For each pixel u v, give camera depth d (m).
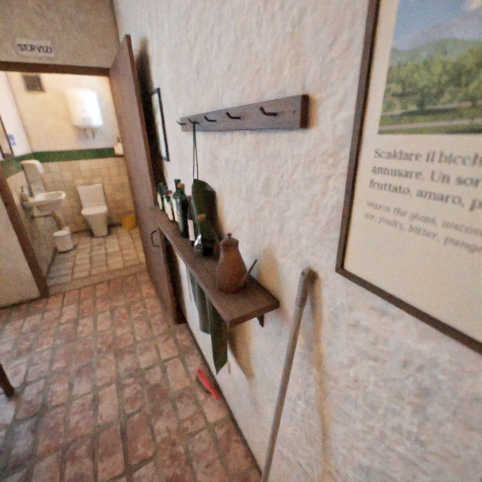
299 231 0.611
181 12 0.958
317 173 0.520
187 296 2.046
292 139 0.565
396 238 0.392
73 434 1.480
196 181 1.106
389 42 0.343
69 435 1.476
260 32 0.584
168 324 2.302
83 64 2.290
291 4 0.488
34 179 3.337
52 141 4.018
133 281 2.982
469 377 0.350
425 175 0.338
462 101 0.289
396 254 0.398
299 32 0.485
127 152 2.444
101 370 1.874
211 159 1.001
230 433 1.457
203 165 1.094
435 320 0.361
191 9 0.877
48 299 2.715
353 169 0.427
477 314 0.320
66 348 2.079
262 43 0.586
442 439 0.403
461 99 0.290
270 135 0.633
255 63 0.625
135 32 1.708
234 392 1.413
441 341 0.373
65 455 1.386
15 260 2.518
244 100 0.703
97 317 2.422
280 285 0.741
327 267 0.552
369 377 0.511
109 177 4.547
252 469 1.302
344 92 0.428
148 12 1.342
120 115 2.307
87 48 2.268
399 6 0.324
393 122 0.360
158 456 1.368
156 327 2.269
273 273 0.762
